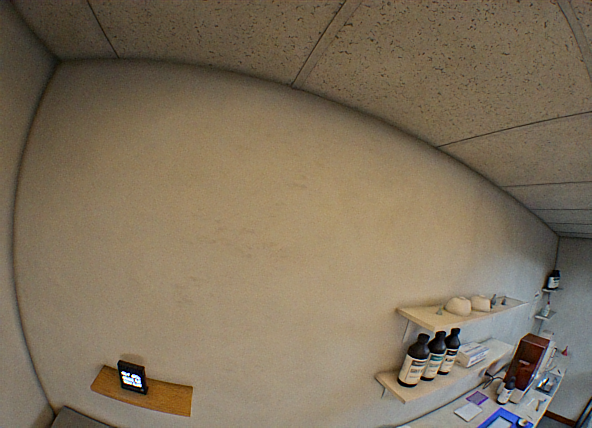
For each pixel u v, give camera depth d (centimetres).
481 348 84.1
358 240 72.1
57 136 40.4
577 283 133.1
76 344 42.2
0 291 23.5
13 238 33.3
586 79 15.9
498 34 23.3
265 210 62.8
